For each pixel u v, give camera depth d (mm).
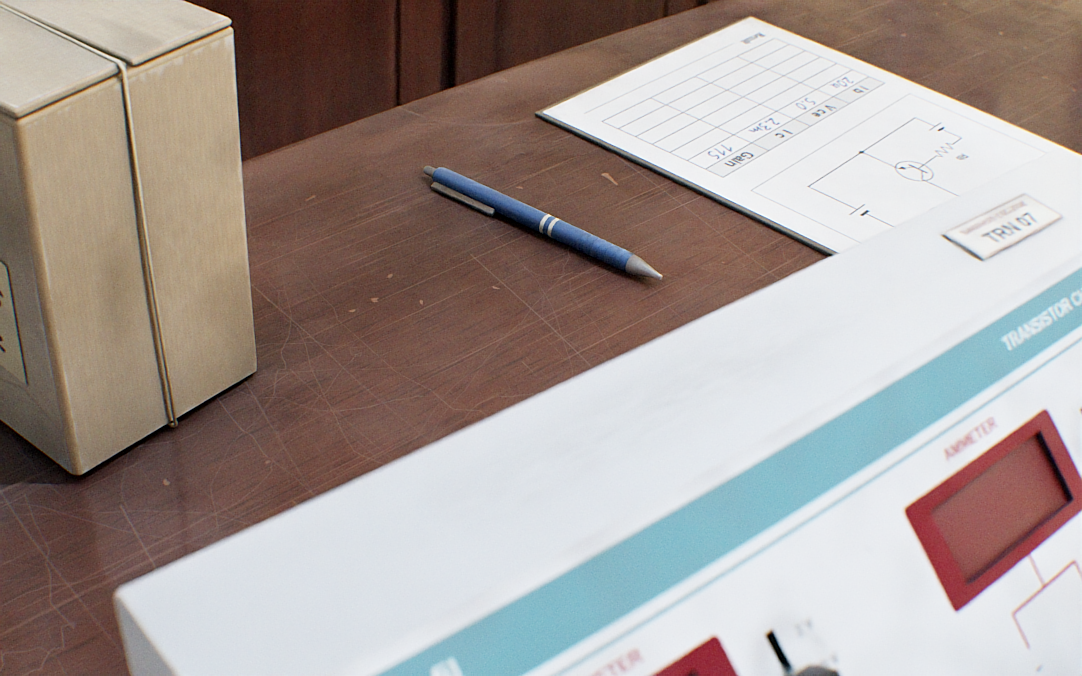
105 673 433
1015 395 346
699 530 291
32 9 474
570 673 267
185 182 484
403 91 2184
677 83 794
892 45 868
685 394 318
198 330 522
